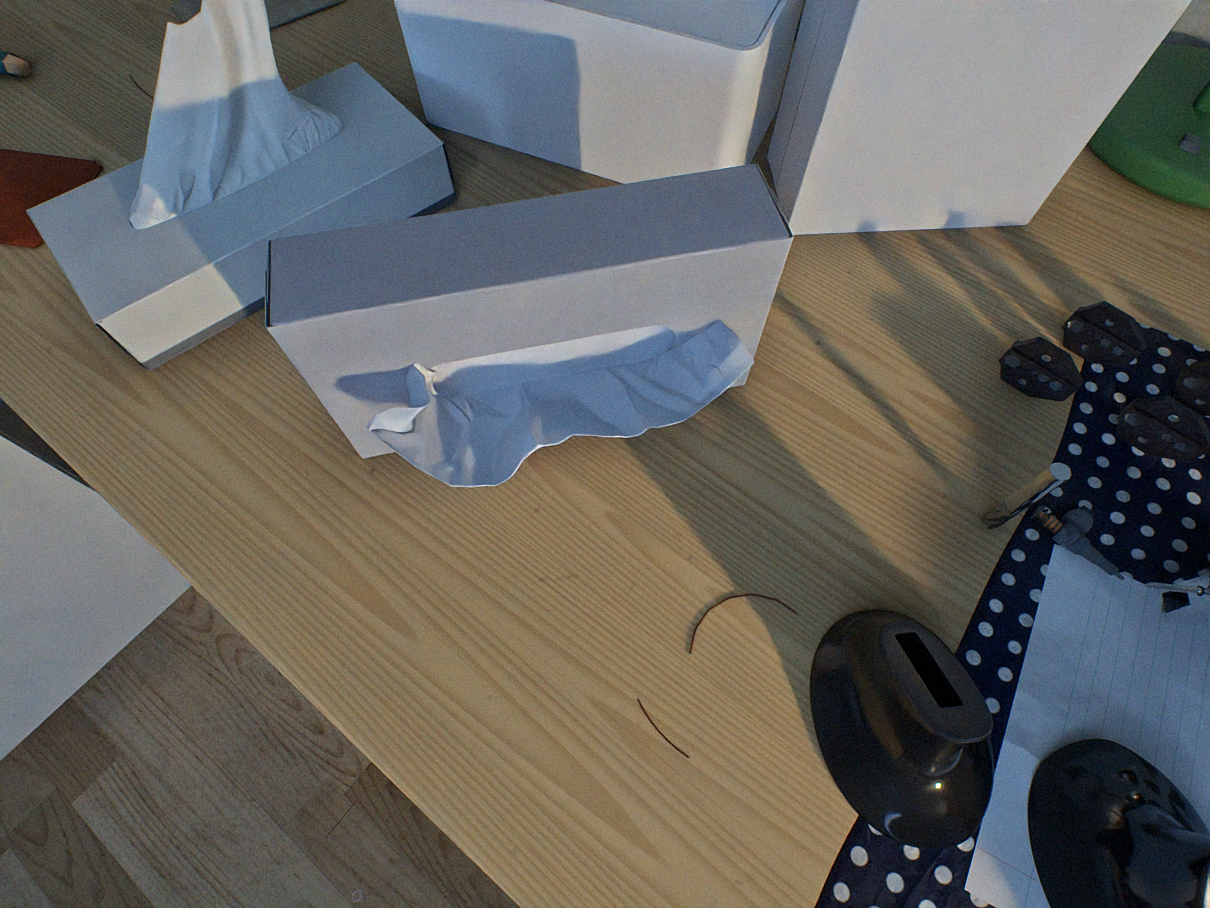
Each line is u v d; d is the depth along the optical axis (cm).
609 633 33.3
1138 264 44.4
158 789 110.5
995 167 41.5
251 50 37.3
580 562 35.0
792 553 35.2
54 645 101.7
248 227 39.4
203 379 40.2
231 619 33.6
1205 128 47.2
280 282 28.1
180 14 57.2
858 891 28.2
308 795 110.1
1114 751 30.2
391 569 34.8
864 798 29.5
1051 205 47.0
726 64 37.5
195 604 124.7
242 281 40.3
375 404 33.4
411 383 31.2
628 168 46.5
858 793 29.6
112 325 37.0
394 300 27.7
